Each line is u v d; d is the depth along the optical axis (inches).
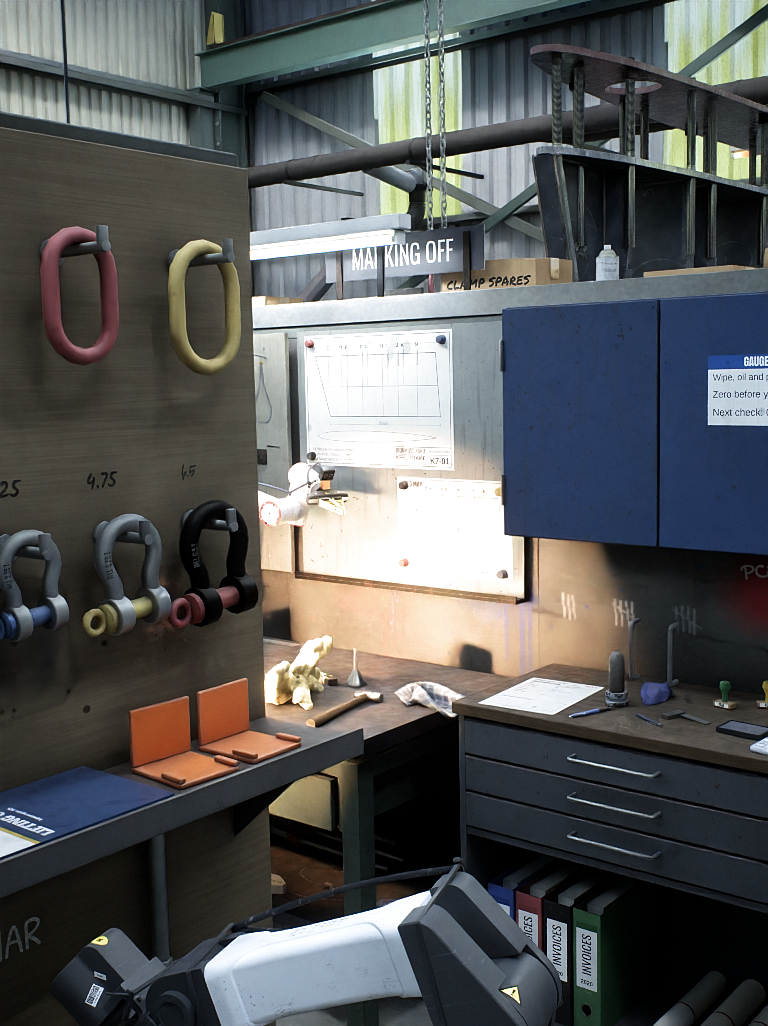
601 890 121.67
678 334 110.37
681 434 111.16
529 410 121.20
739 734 106.54
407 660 146.53
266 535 160.84
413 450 144.54
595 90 185.06
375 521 149.44
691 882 105.90
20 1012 49.55
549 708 116.91
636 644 129.66
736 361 107.15
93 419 50.86
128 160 51.58
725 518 109.28
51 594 47.60
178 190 53.84
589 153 167.54
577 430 117.98
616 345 114.42
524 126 387.68
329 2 491.76
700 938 126.95
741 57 388.39
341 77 490.27
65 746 50.61
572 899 120.45
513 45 440.73
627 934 120.71
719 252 214.77
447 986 31.94
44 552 45.83
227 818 58.31
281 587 162.53
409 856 152.91
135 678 53.38
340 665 144.70
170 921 55.76
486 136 397.06
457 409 139.94
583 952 117.08
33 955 49.90
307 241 146.83
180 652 55.38
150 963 38.63
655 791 107.24
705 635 124.53
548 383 119.51
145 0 479.02
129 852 53.63
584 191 173.76
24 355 48.06
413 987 32.89
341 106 492.05
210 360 53.36
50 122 49.18
